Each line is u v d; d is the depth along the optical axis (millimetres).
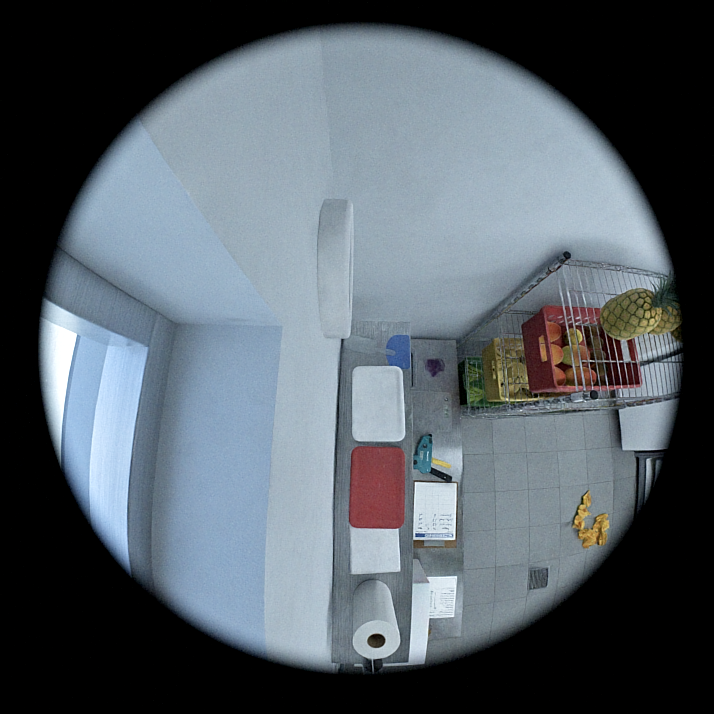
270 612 183
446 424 1408
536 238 703
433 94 381
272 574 195
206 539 183
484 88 362
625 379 960
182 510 187
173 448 199
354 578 764
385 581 762
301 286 292
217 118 103
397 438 753
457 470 1369
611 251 718
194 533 184
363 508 708
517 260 809
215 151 106
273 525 203
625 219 585
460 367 1792
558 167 484
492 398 1348
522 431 2288
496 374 1295
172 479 193
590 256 755
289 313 245
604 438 2269
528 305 1111
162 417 205
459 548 1271
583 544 2012
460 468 1371
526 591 1941
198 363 216
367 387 790
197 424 204
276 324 222
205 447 200
